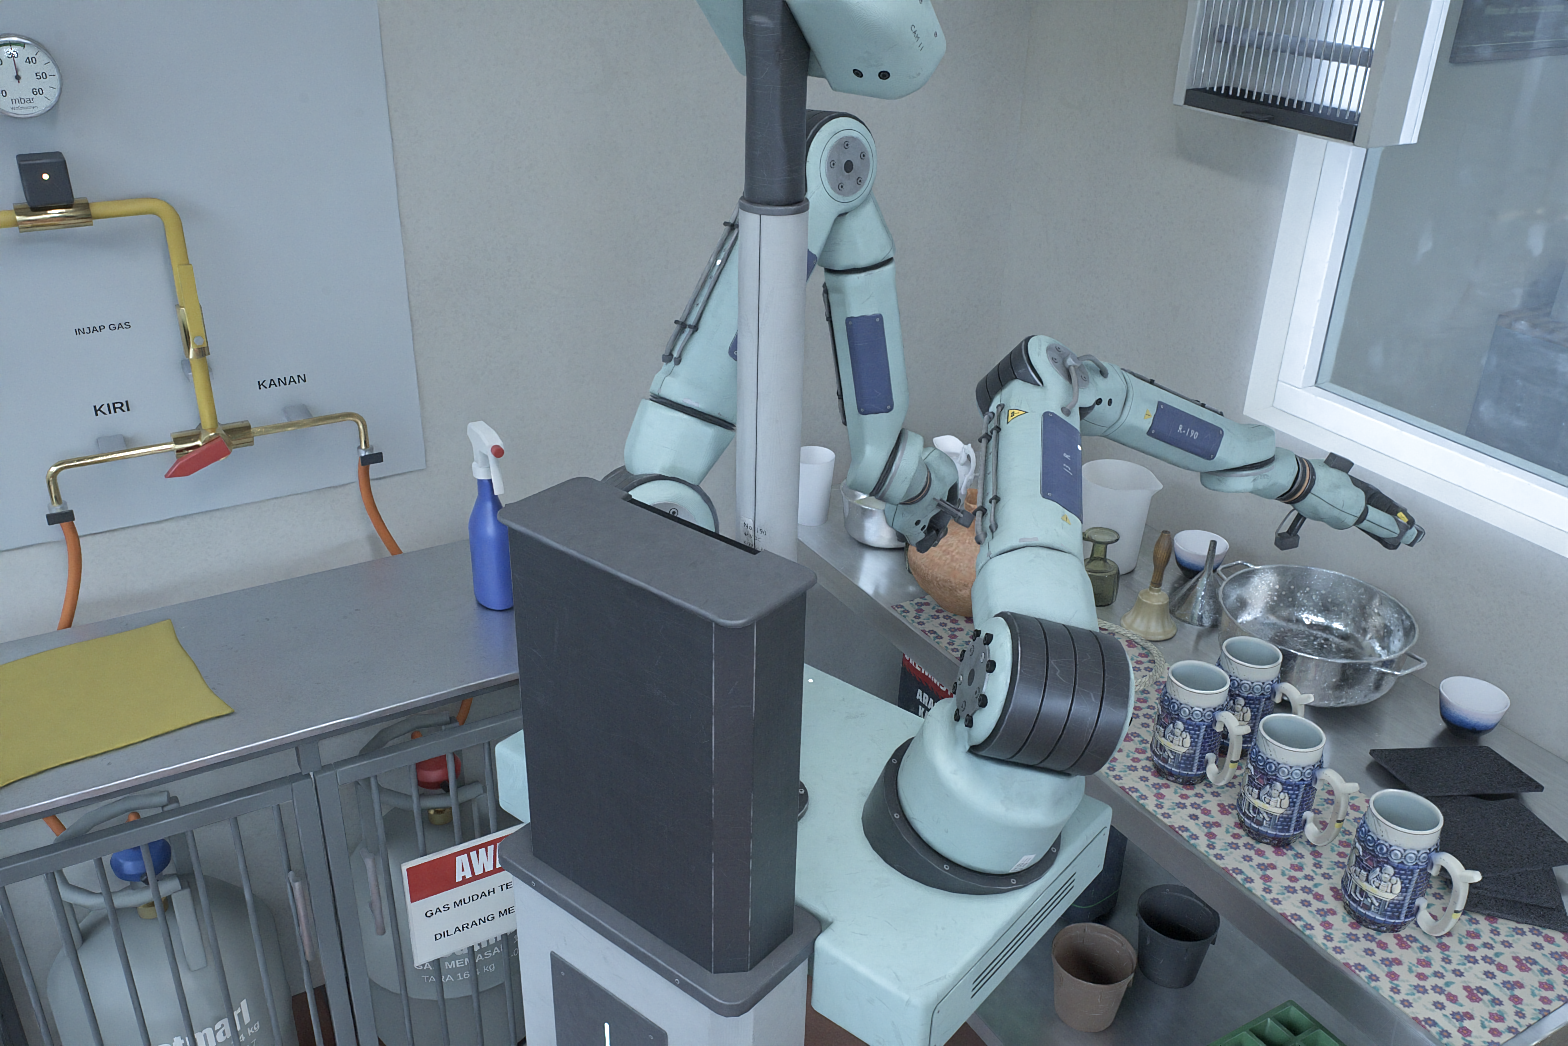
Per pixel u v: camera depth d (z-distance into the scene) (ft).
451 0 5.929
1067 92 7.453
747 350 3.351
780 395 3.387
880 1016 3.498
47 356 5.653
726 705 3.089
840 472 8.227
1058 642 3.483
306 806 5.463
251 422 6.212
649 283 7.013
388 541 6.610
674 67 6.597
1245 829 5.144
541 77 6.276
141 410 5.938
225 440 5.902
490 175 6.340
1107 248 7.444
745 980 3.452
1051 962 7.211
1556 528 5.784
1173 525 7.462
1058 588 3.662
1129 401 4.752
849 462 8.232
